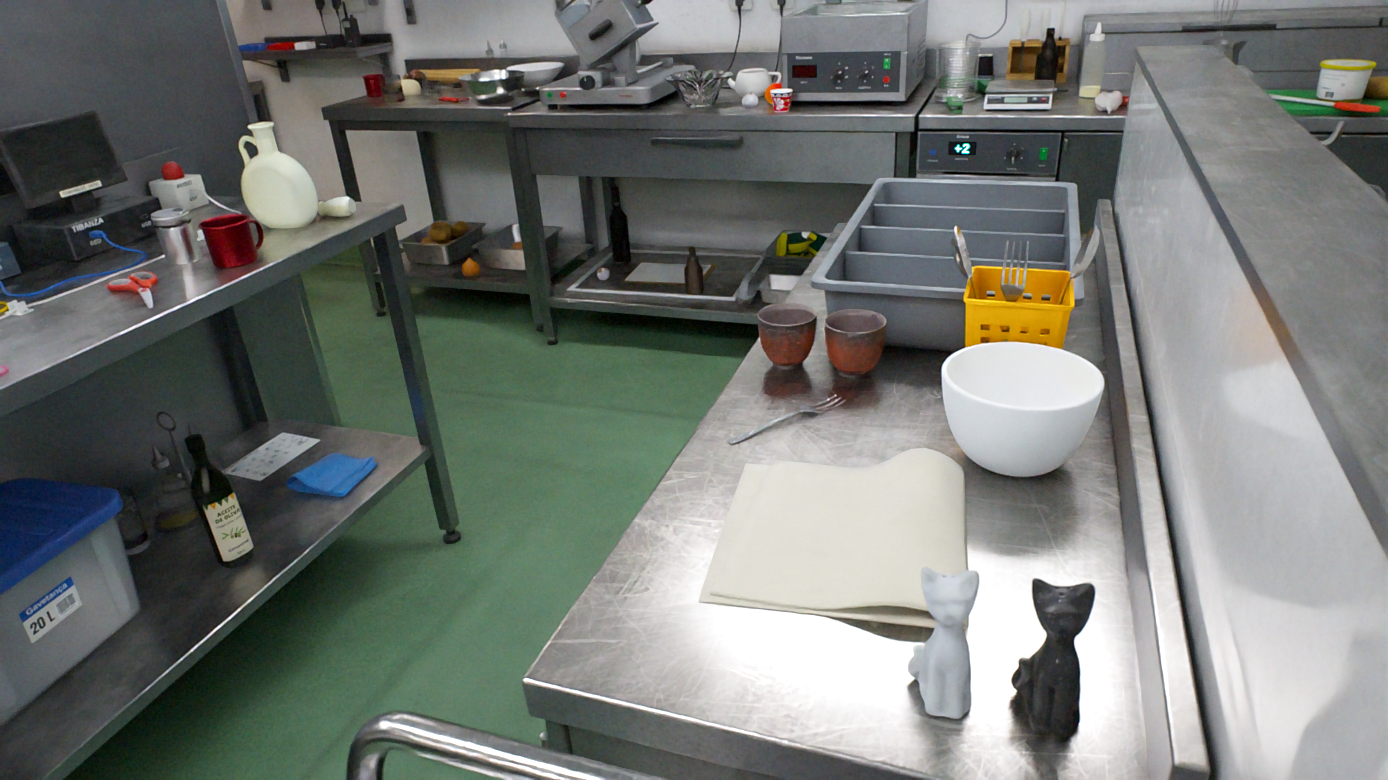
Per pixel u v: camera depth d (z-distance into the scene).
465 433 2.902
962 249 1.009
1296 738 0.400
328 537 1.926
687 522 0.856
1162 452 0.802
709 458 0.958
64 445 1.949
